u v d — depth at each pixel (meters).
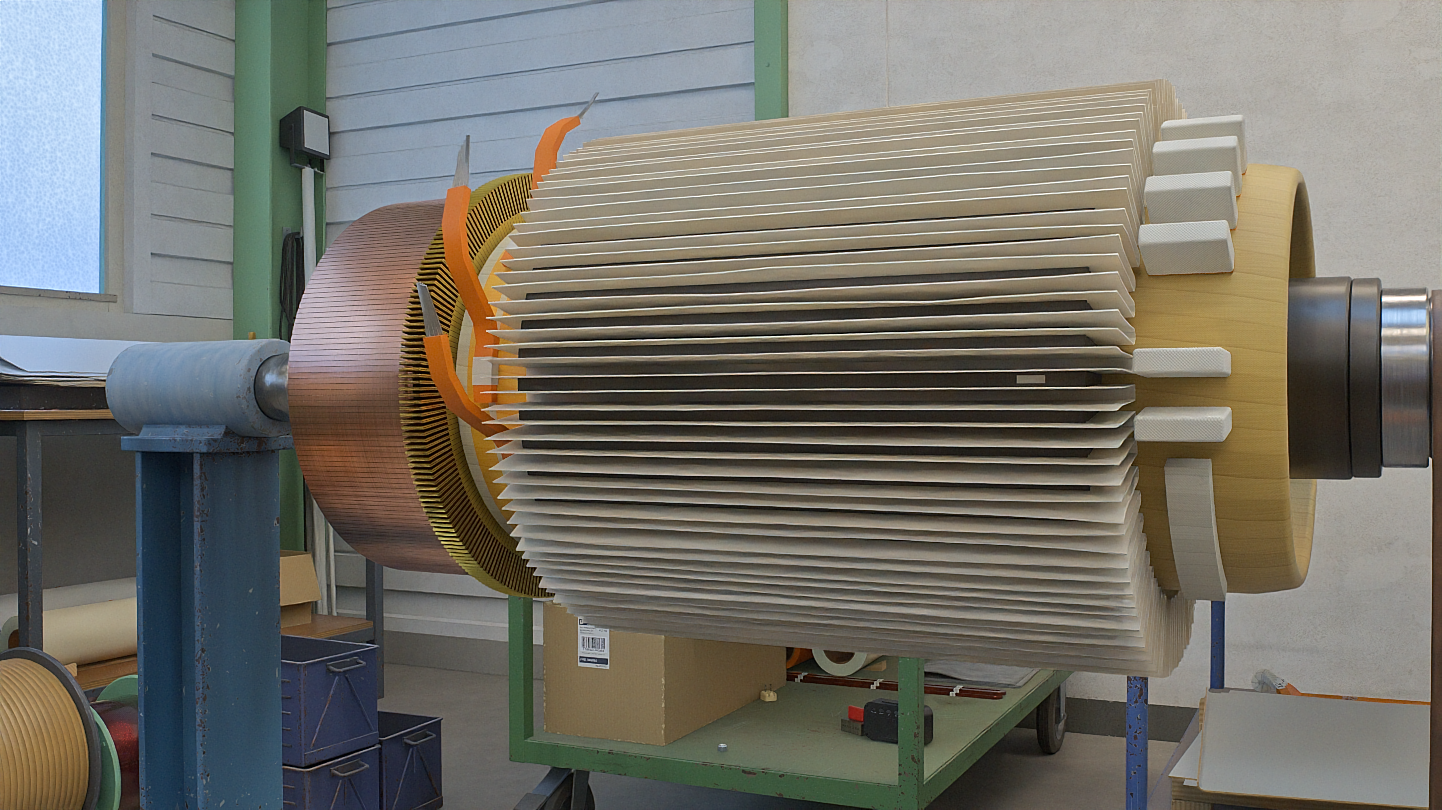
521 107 4.603
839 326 0.812
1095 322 0.750
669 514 0.875
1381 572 3.460
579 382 0.893
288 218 4.913
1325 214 3.518
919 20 3.996
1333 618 3.510
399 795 2.963
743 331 0.848
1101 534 0.743
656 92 4.378
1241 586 0.824
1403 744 2.191
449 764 3.491
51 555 4.109
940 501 0.793
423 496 0.993
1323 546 3.521
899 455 0.793
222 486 1.268
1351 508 3.492
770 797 3.198
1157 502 0.783
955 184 0.810
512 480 0.921
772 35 4.136
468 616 4.723
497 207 1.044
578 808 2.677
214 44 4.703
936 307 0.784
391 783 2.937
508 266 0.936
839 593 0.860
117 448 4.336
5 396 3.343
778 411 0.827
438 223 1.049
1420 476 3.420
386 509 1.037
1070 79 3.805
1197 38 3.655
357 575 4.914
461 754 3.591
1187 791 2.069
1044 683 3.173
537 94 4.575
